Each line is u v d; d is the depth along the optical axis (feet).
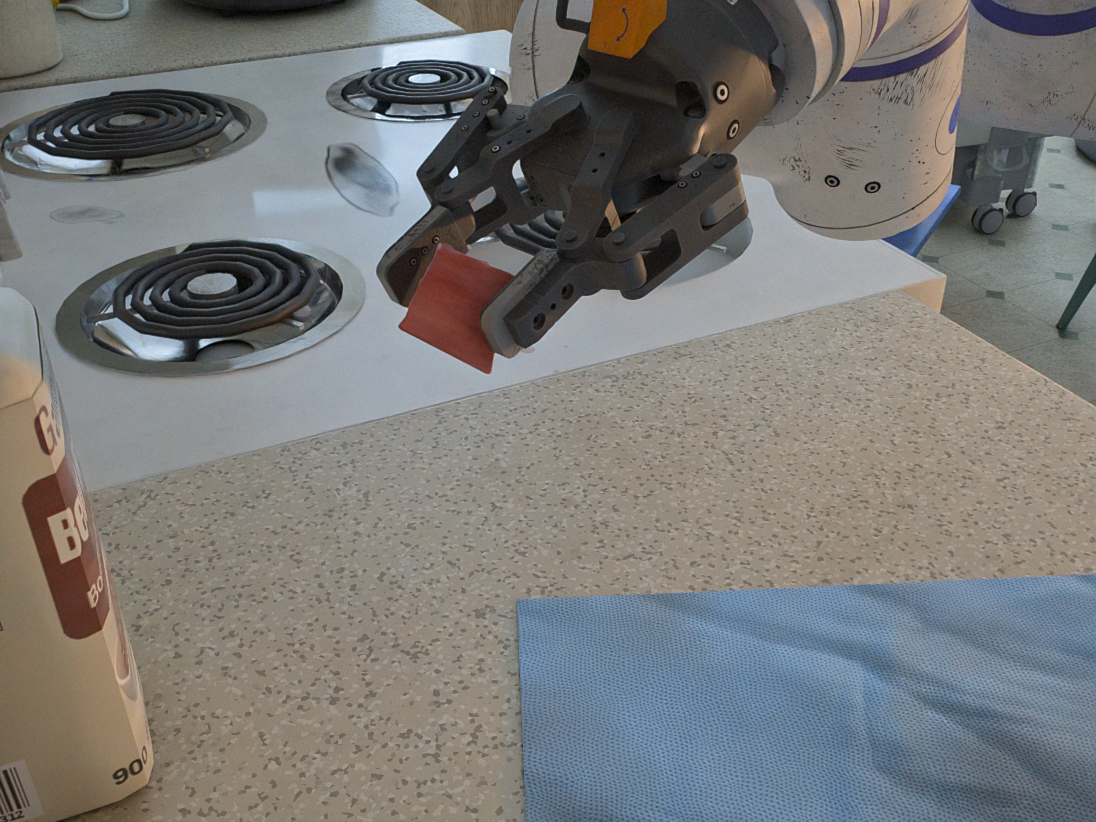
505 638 1.554
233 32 4.359
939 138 1.904
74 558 1.143
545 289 1.301
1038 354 8.204
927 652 1.521
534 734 1.405
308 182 3.057
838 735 1.401
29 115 3.543
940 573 1.664
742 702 1.448
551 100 1.516
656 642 1.540
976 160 9.637
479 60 4.068
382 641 1.550
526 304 1.295
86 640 1.193
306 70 3.970
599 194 1.335
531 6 2.092
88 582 1.167
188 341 2.576
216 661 1.520
